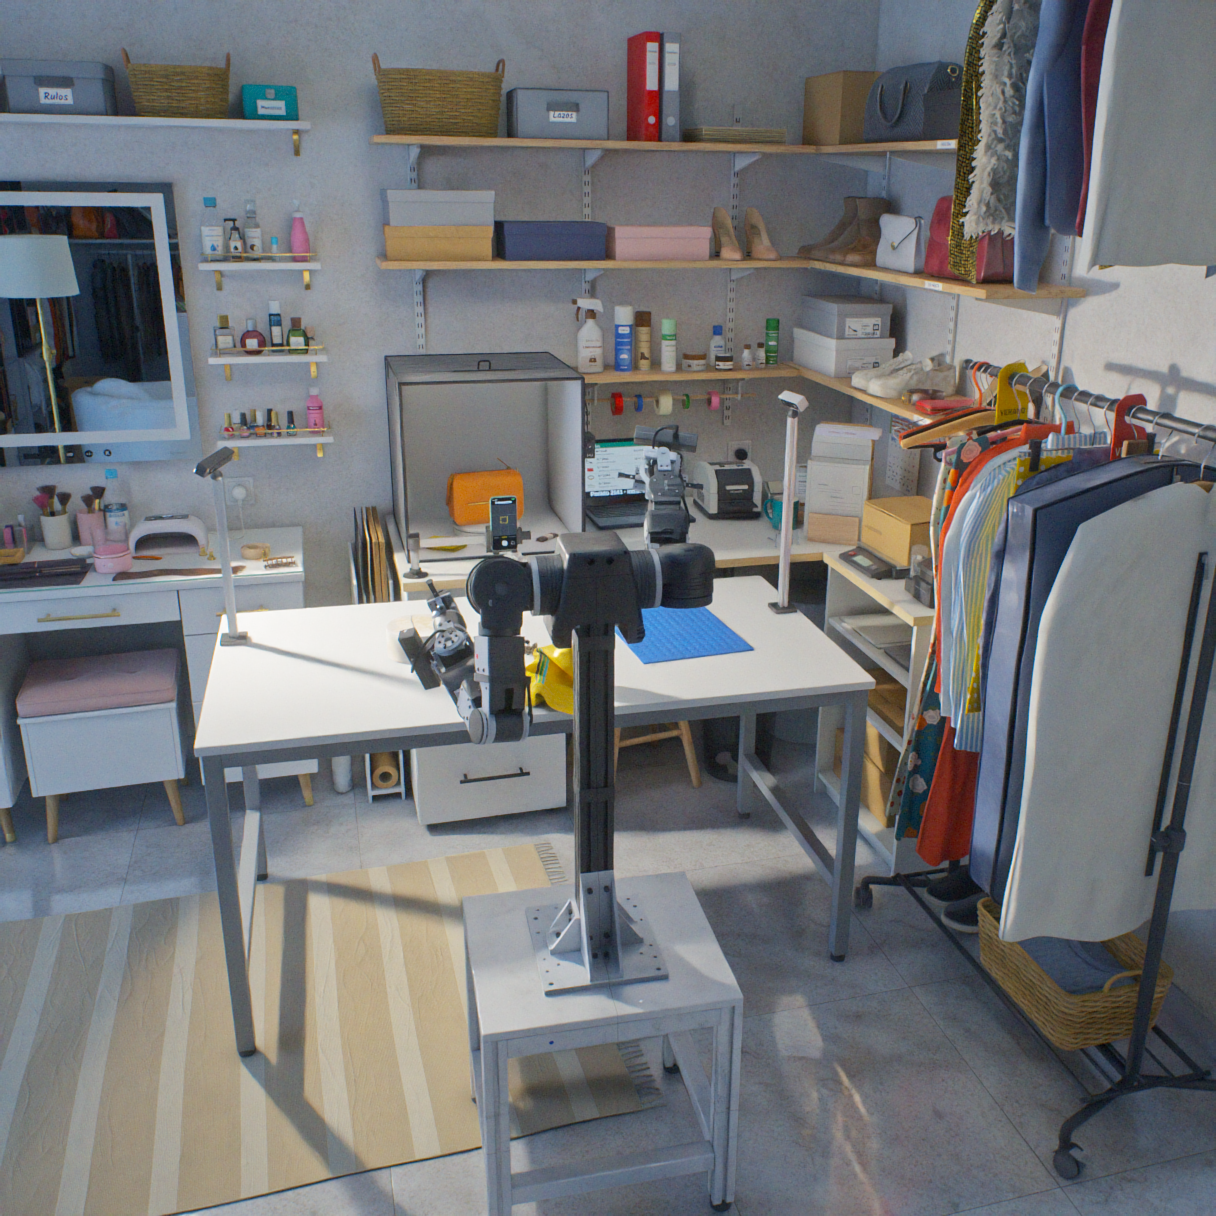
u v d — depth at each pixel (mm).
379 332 3588
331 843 3370
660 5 3517
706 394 3942
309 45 3294
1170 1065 2573
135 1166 2261
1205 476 2169
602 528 3625
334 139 3386
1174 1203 2224
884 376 3341
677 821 3515
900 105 3150
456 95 3229
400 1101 2429
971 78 2307
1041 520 2094
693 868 3277
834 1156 2318
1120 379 2734
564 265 3431
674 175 3686
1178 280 2528
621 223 3687
